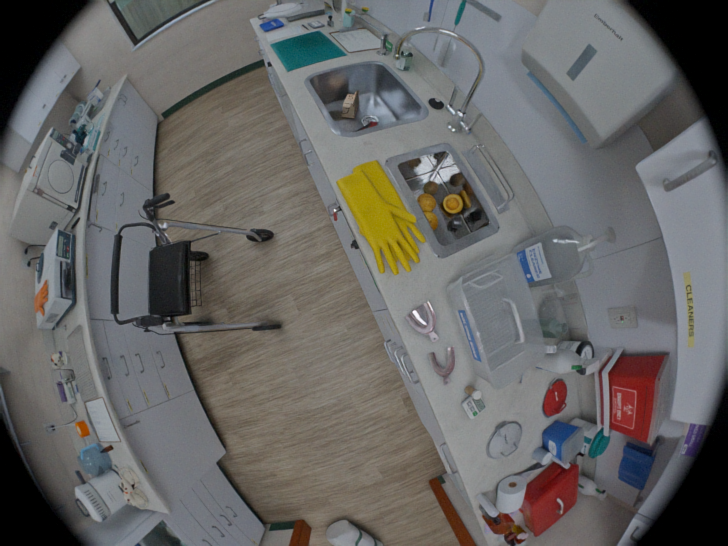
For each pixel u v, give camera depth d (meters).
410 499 1.321
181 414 1.067
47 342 0.485
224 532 0.774
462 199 0.807
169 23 0.787
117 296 0.722
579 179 0.438
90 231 0.760
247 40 1.497
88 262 0.720
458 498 1.040
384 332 1.254
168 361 1.195
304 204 1.652
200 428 1.162
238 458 1.341
